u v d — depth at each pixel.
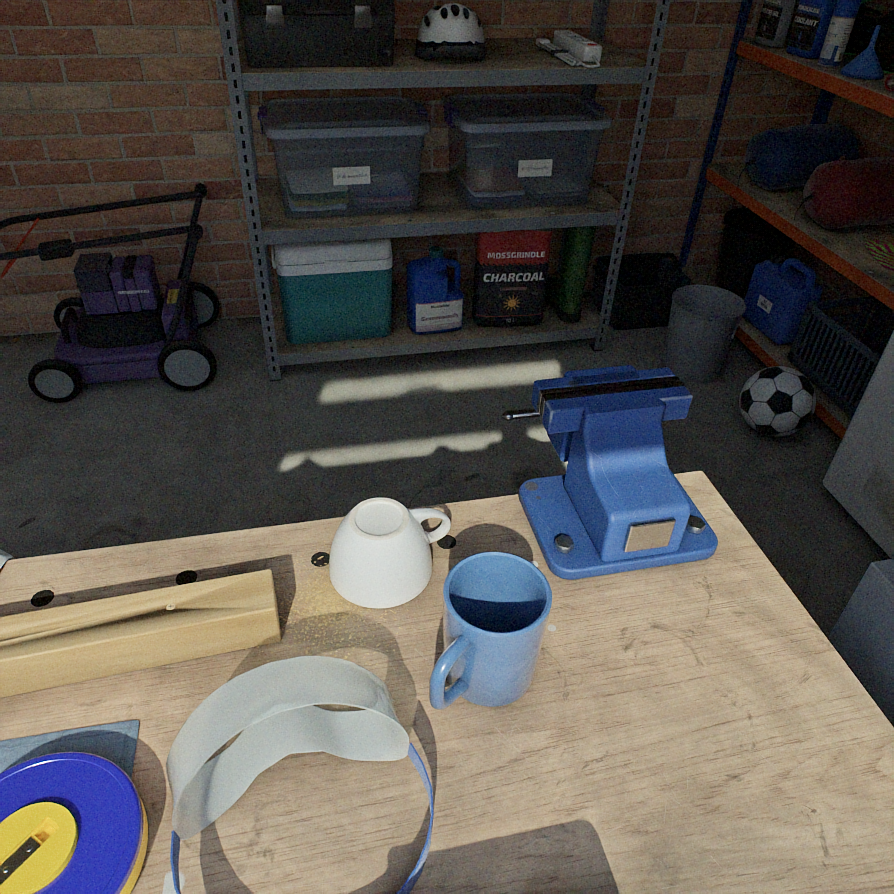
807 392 2.174
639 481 0.669
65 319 2.353
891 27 2.091
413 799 0.509
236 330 2.713
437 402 2.394
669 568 0.685
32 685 0.559
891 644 0.660
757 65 2.614
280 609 0.633
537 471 2.138
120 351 2.325
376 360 2.582
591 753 0.540
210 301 2.656
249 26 1.860
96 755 0.503
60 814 0.466
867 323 2.647
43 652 0.542
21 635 0.553
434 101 2.454
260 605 0.582
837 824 0.505
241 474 2.086
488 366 2.575
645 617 0.639
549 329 2.593
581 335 2.621
